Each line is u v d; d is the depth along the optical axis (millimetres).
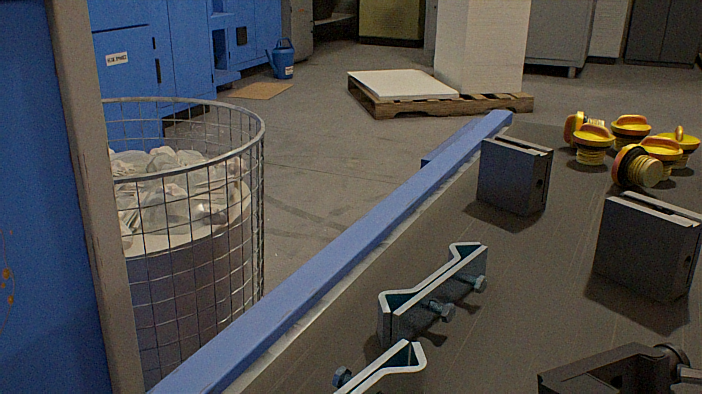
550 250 575
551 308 481
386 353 376
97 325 694
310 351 426
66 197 623
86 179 629
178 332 1067
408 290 446
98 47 2813
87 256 663
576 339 443
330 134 3964
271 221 2690
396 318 418
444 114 4409
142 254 1004
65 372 660
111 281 686
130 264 1002
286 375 402
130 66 3019
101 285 676
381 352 426
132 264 1003
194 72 4157
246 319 455
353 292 500
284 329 457
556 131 956
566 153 852
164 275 1041
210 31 4247
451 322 462
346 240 581
